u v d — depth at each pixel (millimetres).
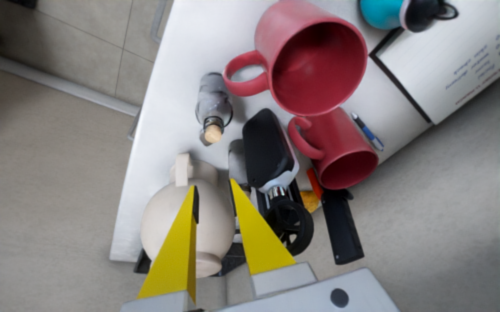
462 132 320
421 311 296
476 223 274
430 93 280
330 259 470
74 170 785
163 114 271
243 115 290
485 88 307
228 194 433
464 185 299
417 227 339
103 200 781
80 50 929
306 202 443
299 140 244
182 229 118
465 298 259
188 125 290
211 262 246
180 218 127
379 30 222
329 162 239
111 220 753
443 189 323
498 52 243
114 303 601
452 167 320
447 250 294
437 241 308
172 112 271
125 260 669
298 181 429
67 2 785
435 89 276
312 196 445
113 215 768
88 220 707
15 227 573
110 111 1078
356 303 62
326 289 67
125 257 647
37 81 922
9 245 541
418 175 363
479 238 266
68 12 811
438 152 344
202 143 319
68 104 953
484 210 271
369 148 233
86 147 875
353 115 305
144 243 253
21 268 527
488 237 259
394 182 398
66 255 607
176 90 248
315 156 245
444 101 295
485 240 260
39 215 629
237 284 768
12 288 492
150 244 244
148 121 276
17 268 522
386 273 358
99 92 1101
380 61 249
